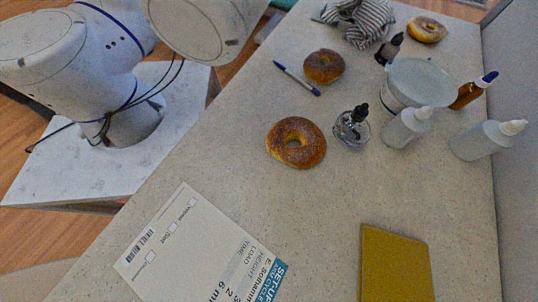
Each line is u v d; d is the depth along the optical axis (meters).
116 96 0.429
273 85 0.443
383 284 0.245
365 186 0.330
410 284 0.245
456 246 0.287
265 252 0.278
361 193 0.324
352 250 0.282
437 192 0.327
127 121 0.477
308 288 0.259
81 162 0.492
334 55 0.463
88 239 1.003
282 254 0.278
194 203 0.310
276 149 0.340
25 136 1.295
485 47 0.526
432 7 2.233
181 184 0.325
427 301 0.237
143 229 0.290
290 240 0.287
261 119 0.395
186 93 0.613
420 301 0.237
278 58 0.490
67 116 0.408
